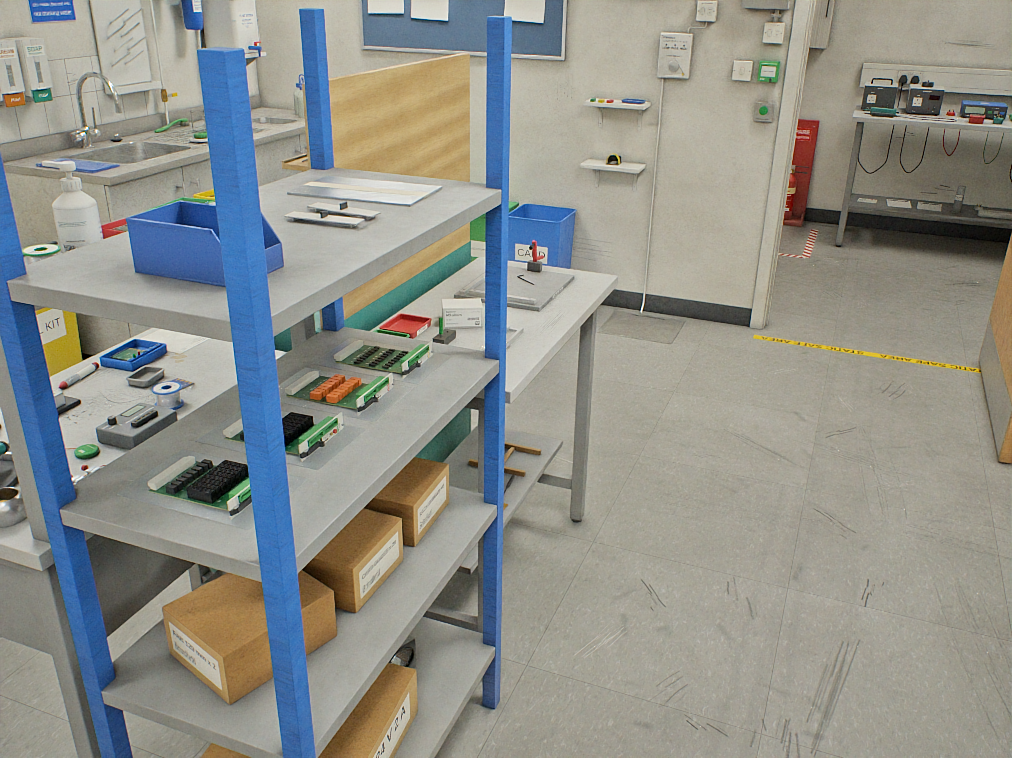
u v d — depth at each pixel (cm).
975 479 329.2
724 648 245.2
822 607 261.7
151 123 442.6
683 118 436.4
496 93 161.7
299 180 172.3
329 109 178.7
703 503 311.2
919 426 366.7
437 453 283.5
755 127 425.8
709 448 346.7
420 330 221.4
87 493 135.3
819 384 401.9
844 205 589.2
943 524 302.1
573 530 294.9
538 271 263.7
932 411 379.4
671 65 425.0
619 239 472.3
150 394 188.7
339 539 168.5
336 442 150.8
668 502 311.3
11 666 234.1
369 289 224.7
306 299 113.4
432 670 207.6
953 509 310.6
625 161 455.1
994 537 295.7
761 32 409.0
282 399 165.1
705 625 253.6
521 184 480.6
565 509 306.2
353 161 207.3
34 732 214.4
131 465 143.0
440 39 464.7
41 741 212.0
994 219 571.4
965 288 527.3
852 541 292.1
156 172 372.1
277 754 135.2
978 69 580.0
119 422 170.4
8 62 355.6
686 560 281.2
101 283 116.3
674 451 344.1
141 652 154.4
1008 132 534.6
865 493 319.0
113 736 150.8
